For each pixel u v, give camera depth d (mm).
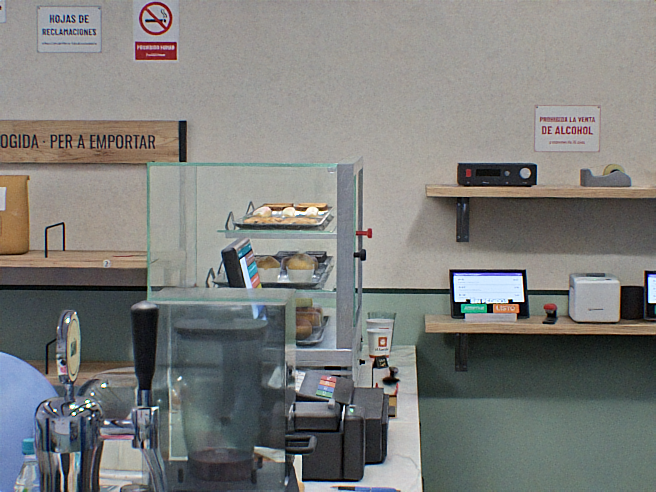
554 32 5363
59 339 1984
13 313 5511
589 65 5366
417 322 5452
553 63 5370
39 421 2006
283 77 5413
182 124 5415
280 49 5407
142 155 5432
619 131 5377
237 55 5414
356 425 3368
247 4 5401
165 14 5413
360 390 3902
